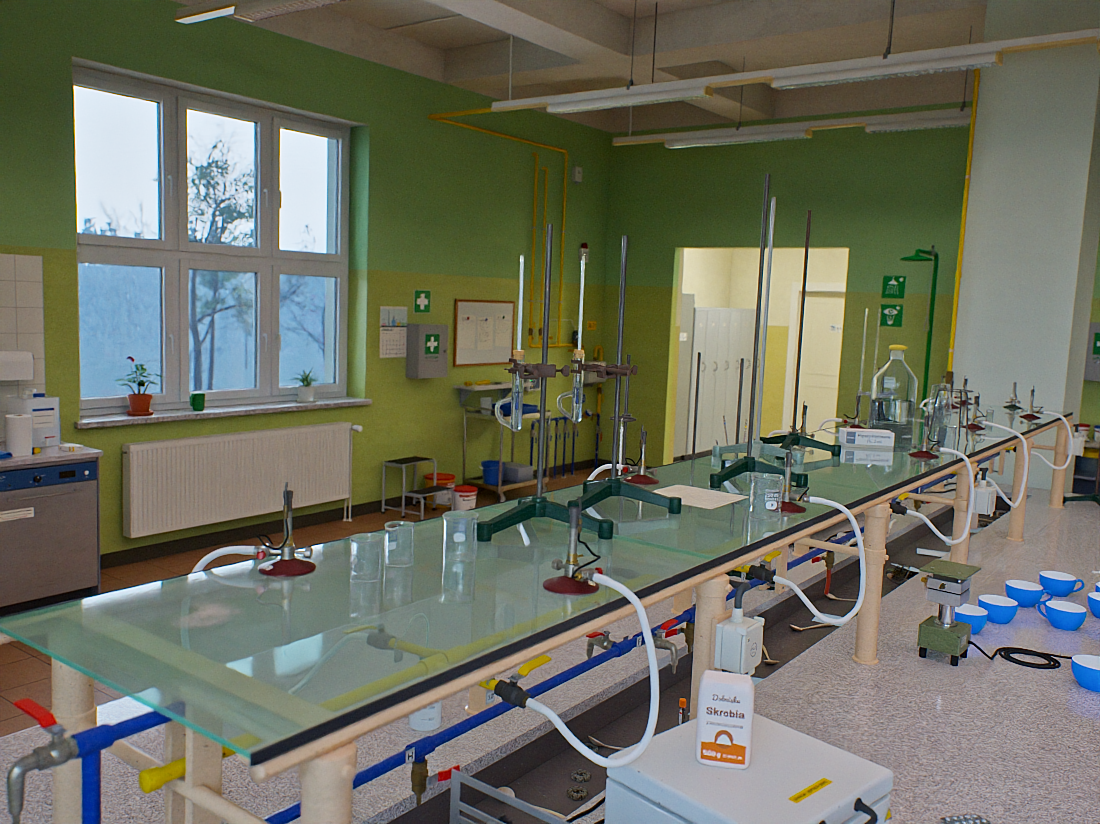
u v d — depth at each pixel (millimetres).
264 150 6961
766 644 2992
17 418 5065
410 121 7807
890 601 3161
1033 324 5388
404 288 7938
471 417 8776
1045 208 5316
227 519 6643
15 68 5401
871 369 8626
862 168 8558
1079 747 2154
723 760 1486
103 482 6039
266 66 6680
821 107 8746
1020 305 5421
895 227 8419
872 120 7121
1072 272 5257
